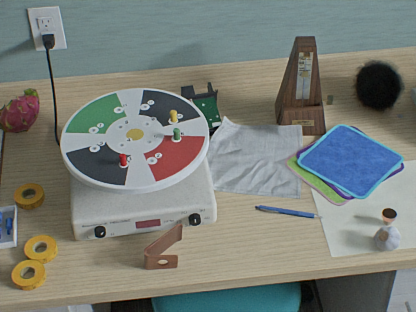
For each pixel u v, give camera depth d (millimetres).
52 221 1536
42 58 1740
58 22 1671
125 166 1431
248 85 1842
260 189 1588
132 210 1465
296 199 1567
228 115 1763
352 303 1868
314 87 1657
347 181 1587
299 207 1551
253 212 1543
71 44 1723
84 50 1739
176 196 1490
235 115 1762
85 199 1488
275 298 1687
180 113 1539
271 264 1446
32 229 1521
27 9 1640
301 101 1686
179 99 1571
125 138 1488
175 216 1476
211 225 1520
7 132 1734
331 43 1811
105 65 1776
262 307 1669
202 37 1753
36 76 1774
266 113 1765
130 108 1553
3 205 1570
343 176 1599
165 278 1427
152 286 1414
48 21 1663
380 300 1613
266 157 1657
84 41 1721
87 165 1435
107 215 1457
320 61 1820
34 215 1548
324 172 1609
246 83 1841
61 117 1769
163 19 1705
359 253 1461
